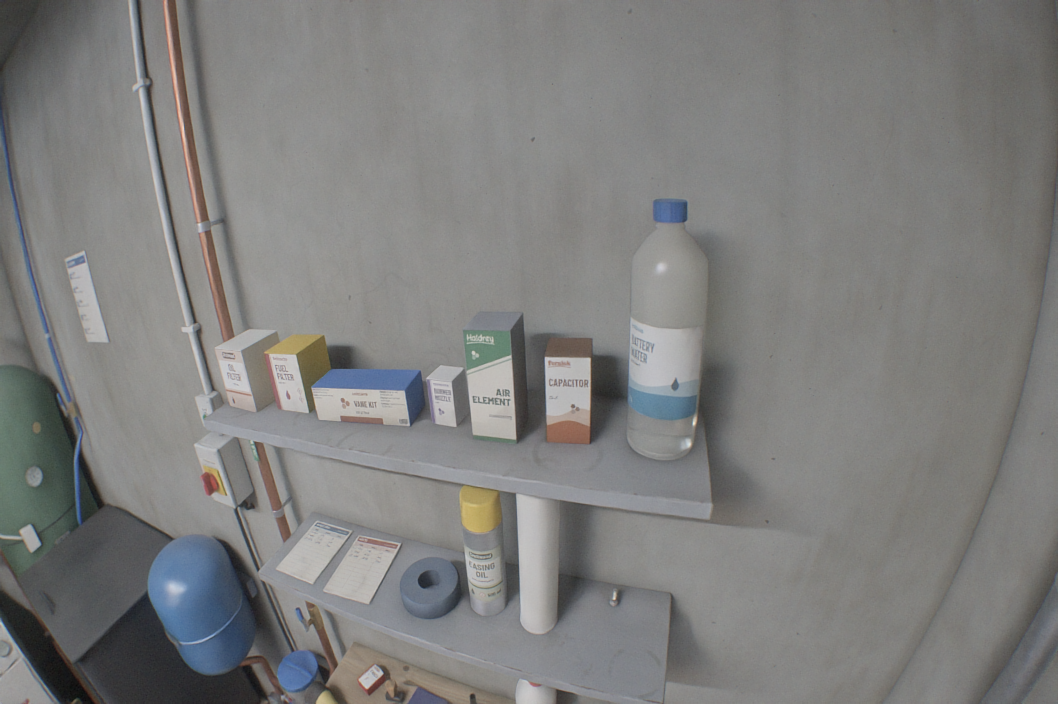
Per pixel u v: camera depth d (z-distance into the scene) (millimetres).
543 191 561
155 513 1572
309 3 583
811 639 606
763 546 595
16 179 1264
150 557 1396
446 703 1005
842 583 549
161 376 1150
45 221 1225
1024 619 252
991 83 237
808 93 375
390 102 598
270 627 1451
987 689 289
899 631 517
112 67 812
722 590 654
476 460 540
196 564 1150
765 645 652
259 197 763
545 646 662
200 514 1355
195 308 963
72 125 962
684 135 461
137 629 1230
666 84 447
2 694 1188
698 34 408
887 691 558
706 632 697
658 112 464
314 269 769
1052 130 197
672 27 418
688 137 459
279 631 1428
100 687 1089
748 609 644
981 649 328
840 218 406
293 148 694
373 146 636
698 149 459
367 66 590
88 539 1499
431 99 573
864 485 490
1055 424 245
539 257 597
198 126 764
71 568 1351
